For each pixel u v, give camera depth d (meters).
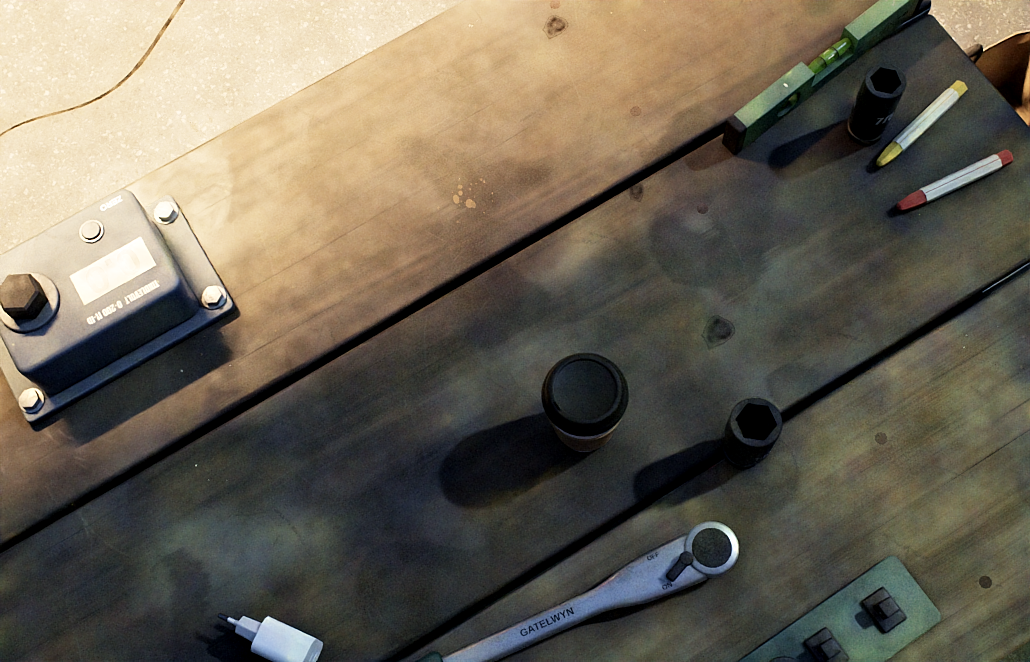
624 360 1.078
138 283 1.047
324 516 1.048
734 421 0.969
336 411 1.077
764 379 1.066
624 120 1.155
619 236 1.117
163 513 1.056
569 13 1.196
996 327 1.070
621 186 1.141
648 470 1.046
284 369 1.093
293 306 1.112
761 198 1.121
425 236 1.127
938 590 1.000
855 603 0.995
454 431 1.066
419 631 1.012
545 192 1.135
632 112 1.157
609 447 1.054
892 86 1.079
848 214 1.112
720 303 1.091
